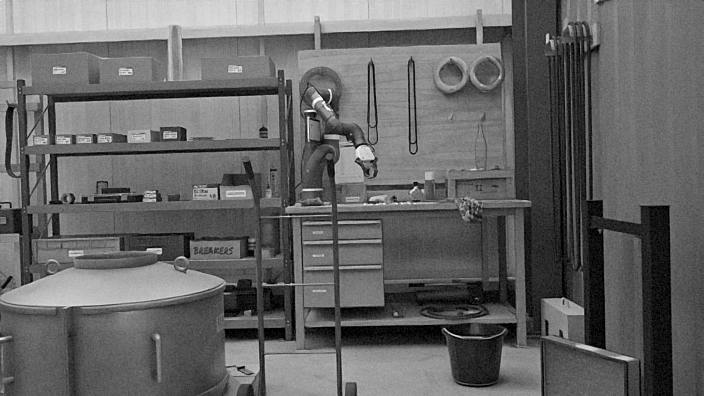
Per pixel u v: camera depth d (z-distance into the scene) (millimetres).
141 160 5103
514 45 4746
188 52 5070
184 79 5075
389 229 5031
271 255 4480
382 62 4747
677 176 2708
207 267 4429
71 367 2465
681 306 2705
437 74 4657
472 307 4432
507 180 4310
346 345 4264
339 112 4768
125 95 4854
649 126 2950
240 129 5069
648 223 2468
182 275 2869
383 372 3636
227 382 3113
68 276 2738
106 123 5108
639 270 3131
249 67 4458
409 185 5017
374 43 5007
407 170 4756
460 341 3317
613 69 3364
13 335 2581
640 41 3045
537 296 4337
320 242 4100
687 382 2671
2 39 4926
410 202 4353
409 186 5018
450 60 4628
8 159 4779
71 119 5120
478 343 3286
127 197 4501
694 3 2525
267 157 4939
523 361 3774
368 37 5008
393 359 3896
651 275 2468
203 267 4430
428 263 5023
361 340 4388
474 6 4969
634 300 3172
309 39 5027
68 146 4453
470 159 4735
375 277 4116
